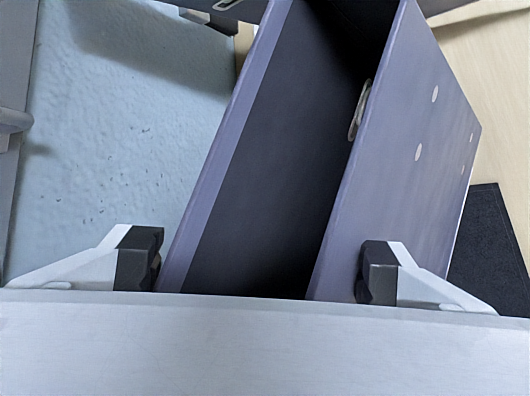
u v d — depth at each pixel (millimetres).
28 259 256
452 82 198
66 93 308
